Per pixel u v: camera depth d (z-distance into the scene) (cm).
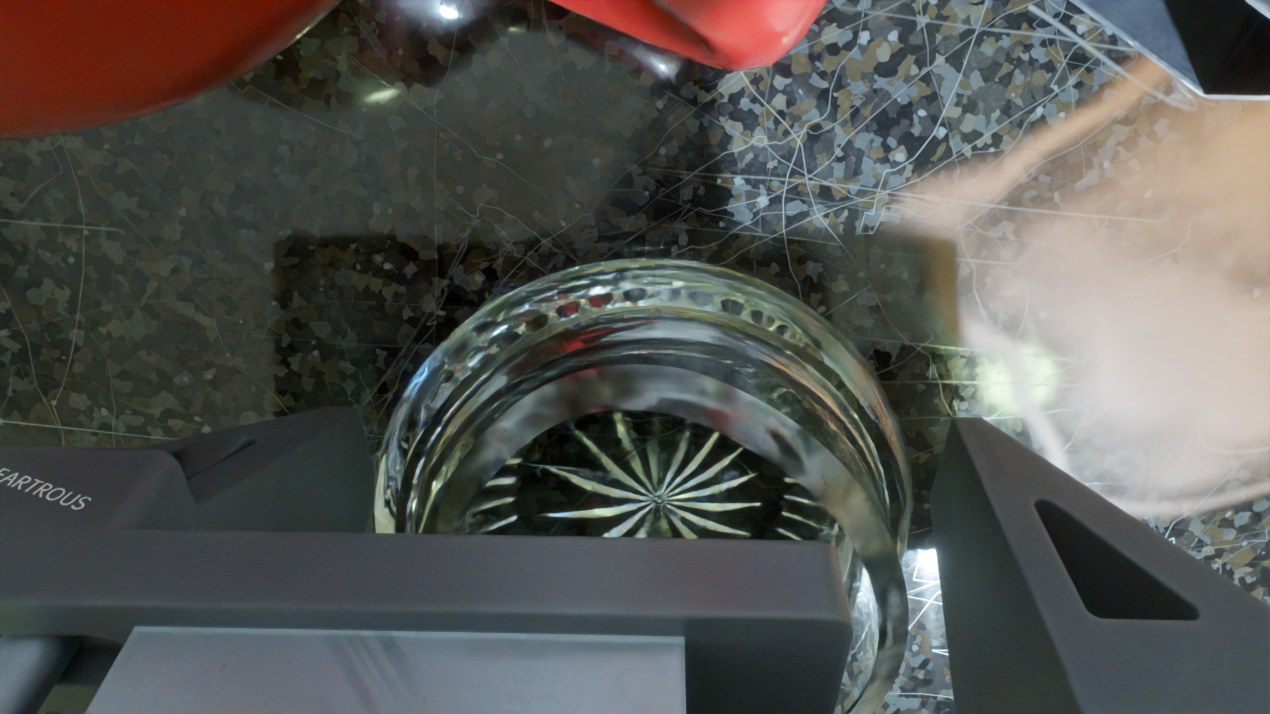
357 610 6.1
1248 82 11.5
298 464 10.0
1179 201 12.8
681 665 6.0
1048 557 9.7
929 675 15.2
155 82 6.7
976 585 10.9
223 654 6.1
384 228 12.5
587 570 6.4
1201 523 14.5
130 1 5.3
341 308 12.8
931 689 15.2
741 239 12.7
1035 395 13.7
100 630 6.3
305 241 12.5
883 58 12.1
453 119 12.1
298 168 12.2
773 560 6.5
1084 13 12.0
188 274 12.6
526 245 12.6
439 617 6.1
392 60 11.8
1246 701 8.3
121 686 5.9
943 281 13.0
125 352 12.9
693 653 6.3
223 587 6.2
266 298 12.7
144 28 5.7
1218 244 13.0
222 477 8.7
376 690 5.9
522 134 12.2
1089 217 12.8
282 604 6.1
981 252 12.9
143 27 5.7
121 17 5.4
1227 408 13.8
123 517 6.8
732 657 6.4
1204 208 12.8
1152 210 12.8
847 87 12.1
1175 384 13.6
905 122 12.3
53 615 6.2
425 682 5.9
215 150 12.1
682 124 12.2
